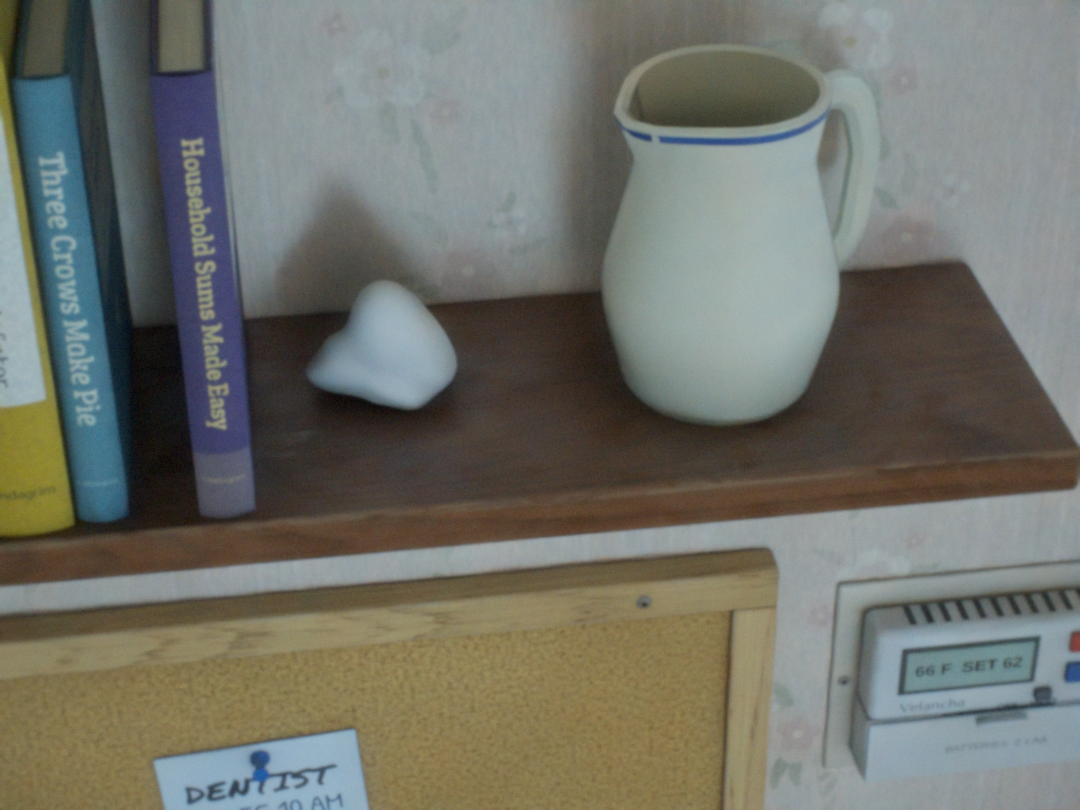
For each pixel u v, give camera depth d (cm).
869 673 99.2
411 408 80.3
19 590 92.9
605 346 84.9
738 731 100.4
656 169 75.3
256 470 78.1
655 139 73.9
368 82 82.3
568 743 100.2
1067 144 88.0
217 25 80.3
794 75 78.2
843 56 84.5
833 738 103.6
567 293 88.6
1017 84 86.2
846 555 98.1
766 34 83.5
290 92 82.1
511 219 86.4
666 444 79.3
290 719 97.1
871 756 101.4
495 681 97.6
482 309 87.3
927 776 106.4
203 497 75.4
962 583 99.4
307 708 96.9
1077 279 91.7
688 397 79.2
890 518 97.3
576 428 80.2
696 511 77.8
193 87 66.9
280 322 86.6
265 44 80.9
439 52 82.1
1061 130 87.6
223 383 72.8
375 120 83.2
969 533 98.4
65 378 72.5
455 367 81.7
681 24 82.8
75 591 93.3
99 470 74.5
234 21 80.3
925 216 89.0
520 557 95.6
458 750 99.5
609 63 83.3
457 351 84.7
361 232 85.8
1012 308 92.0
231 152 83.1
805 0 83.0
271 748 97.6
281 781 98.8
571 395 82.0
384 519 76.1
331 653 95.4
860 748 102.0
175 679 95.0
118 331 78.1
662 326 77.5
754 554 96.6
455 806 101.4
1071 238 90.5
